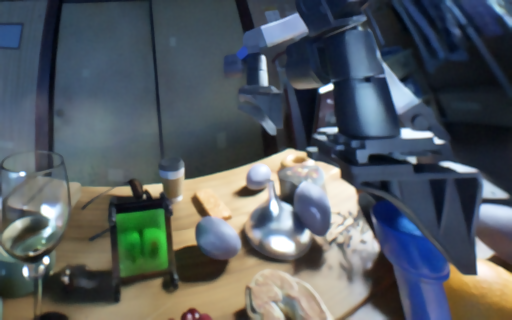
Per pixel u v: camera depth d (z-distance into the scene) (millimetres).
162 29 1450
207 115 1155
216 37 1443
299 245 124
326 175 248
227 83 1270
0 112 1020
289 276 88
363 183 64
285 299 70
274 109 310
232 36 1453
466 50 629
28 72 1195
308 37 182
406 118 177
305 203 159
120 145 1056
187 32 1450
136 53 1383
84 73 1279
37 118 1035
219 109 1176
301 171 244
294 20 406
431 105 676
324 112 767
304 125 916
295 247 123
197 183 368
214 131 1099
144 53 1387
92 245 177
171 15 1511
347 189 188
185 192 334
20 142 945
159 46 1385
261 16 1546
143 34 1457
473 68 573
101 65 1319
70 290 104
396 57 846
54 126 1070
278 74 1296
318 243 122
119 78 1285
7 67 1188
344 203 164
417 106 171
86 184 897
